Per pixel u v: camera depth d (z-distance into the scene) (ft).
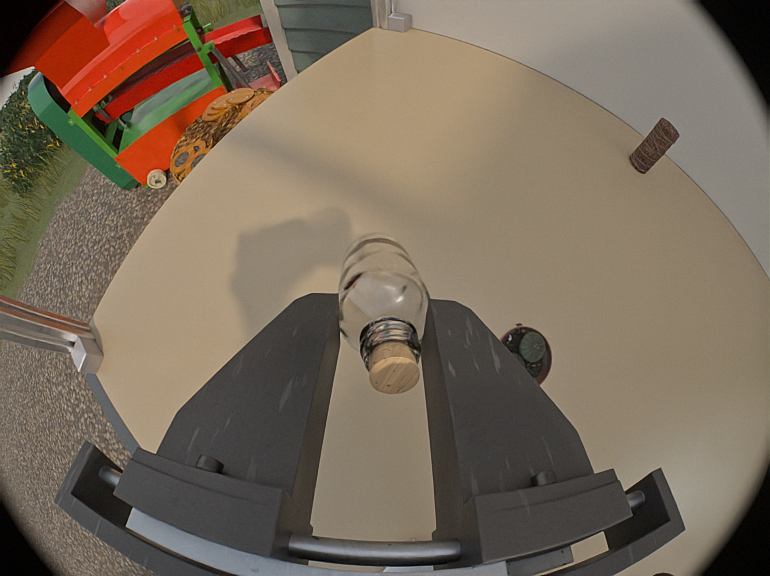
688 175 1.037
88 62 1.836
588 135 1.125
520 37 1.167
